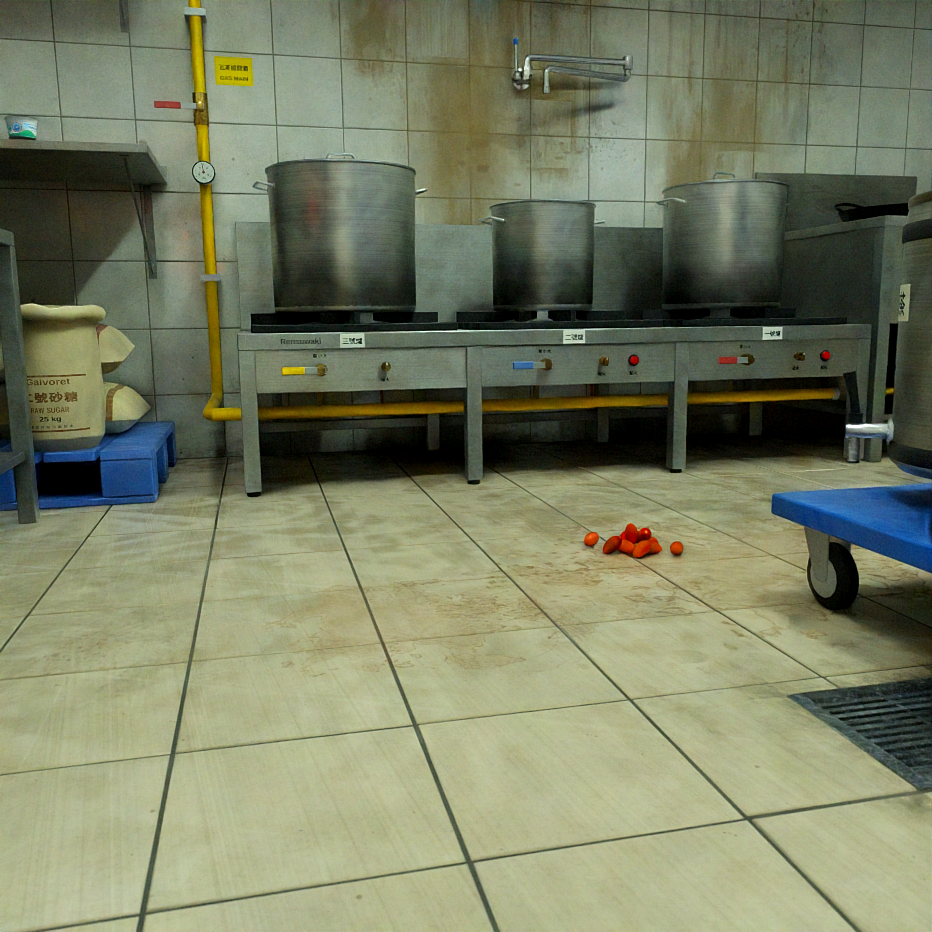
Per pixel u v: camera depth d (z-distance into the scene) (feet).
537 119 9.468
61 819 2.558
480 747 2.951
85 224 8.603
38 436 6.755
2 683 3.522
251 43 8.701
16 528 6.160
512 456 9.073
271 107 8.833
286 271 7.606
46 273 8.591
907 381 3.967
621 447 9.604
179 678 3.548
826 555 4.207
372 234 7.468
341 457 9.136
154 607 4.430
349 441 9.531
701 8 9.703
